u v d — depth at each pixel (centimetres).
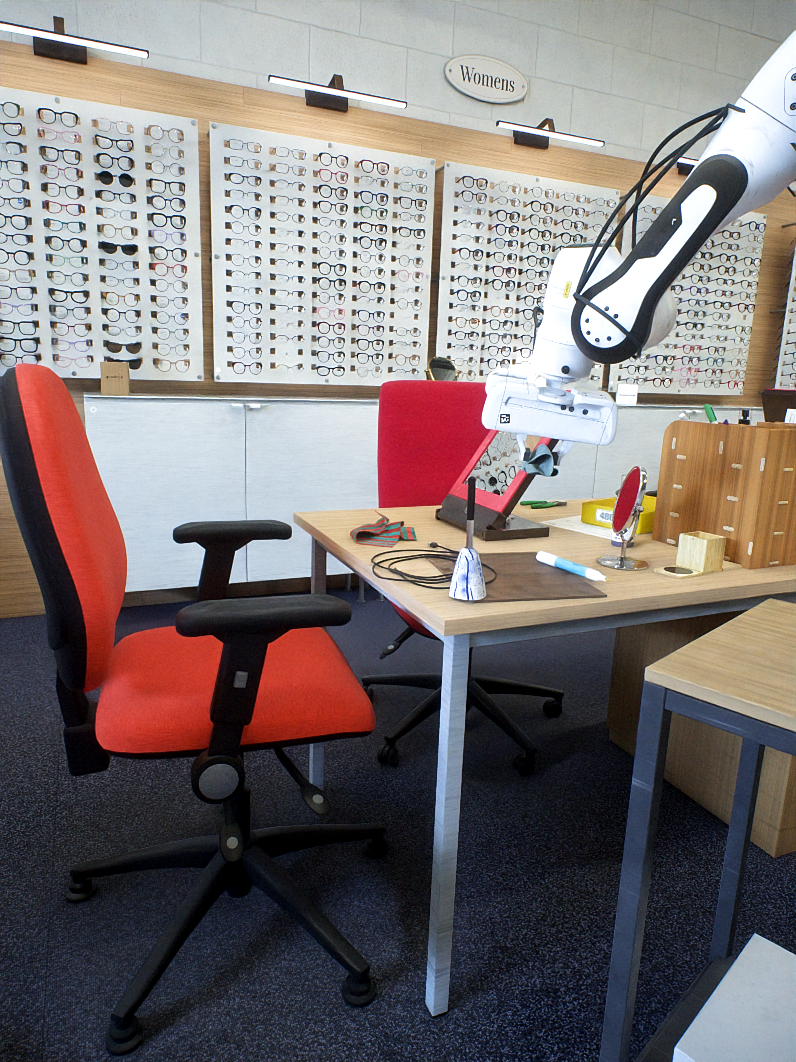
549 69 346.8
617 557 136.4
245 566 305.7
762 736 71.8
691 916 146.7
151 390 304.2
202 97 288.5
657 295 84.7
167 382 306.0
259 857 138.3
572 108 356.0
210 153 283.1
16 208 256.2
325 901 147.2
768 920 146.4
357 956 125.1
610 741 216.2
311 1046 115.7
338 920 142.3
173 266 286.4
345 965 124.2
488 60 332.2
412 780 191.9
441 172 334.4
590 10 348.8
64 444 105.6
